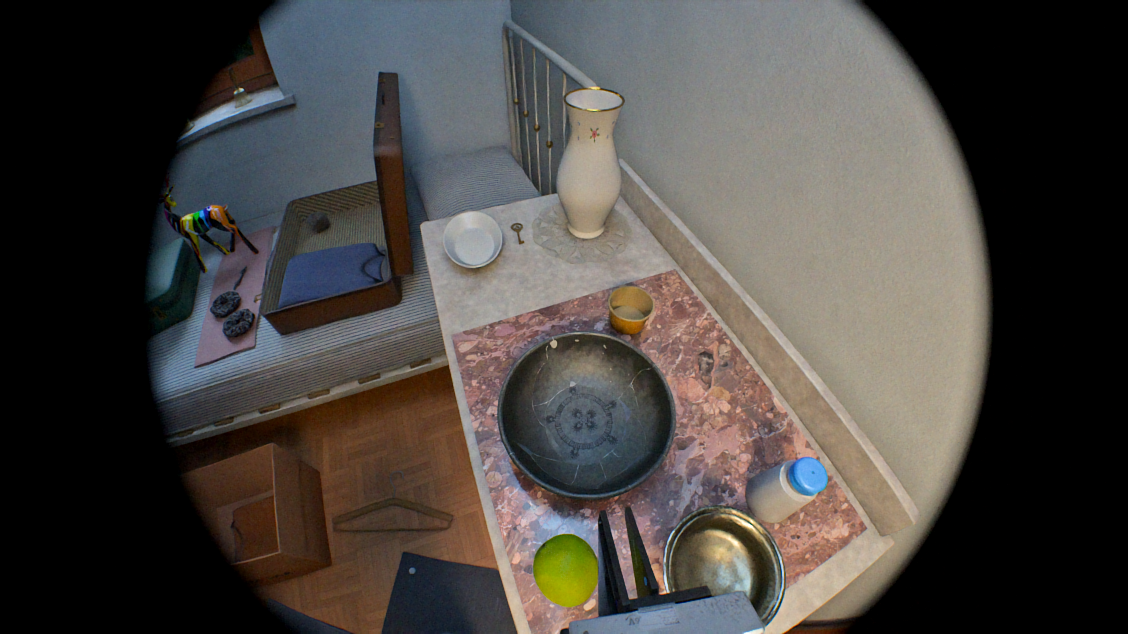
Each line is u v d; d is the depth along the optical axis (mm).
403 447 1341
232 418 1066
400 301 1147
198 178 1264
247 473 1077
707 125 575
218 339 1032
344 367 1102
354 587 1038
